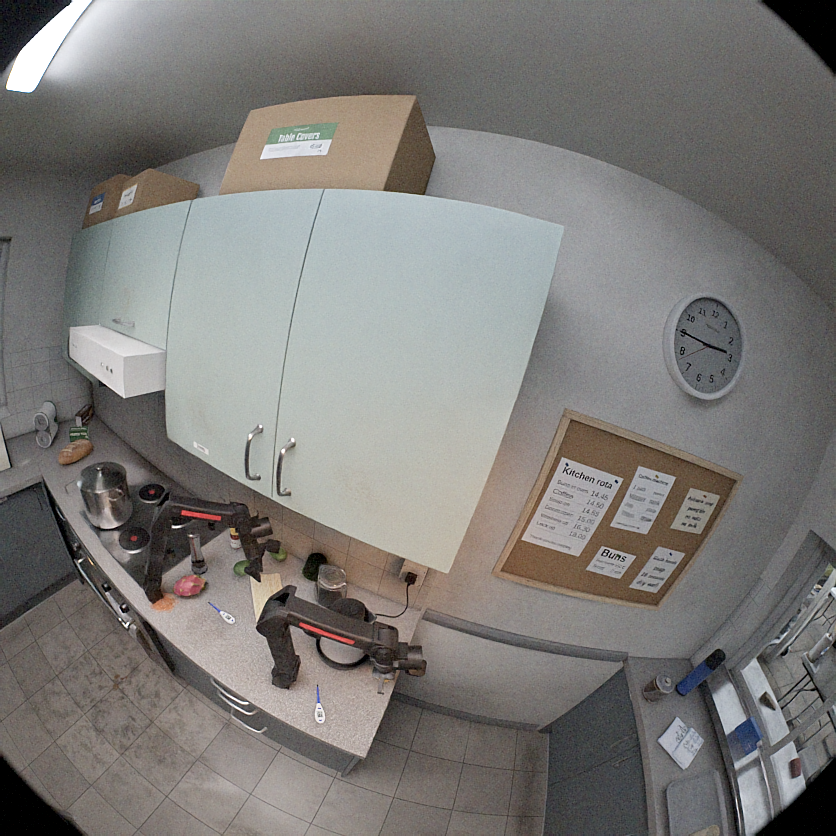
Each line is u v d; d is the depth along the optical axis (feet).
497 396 1.640
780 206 0.966
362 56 1.287
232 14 0.608
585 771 2.081
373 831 1.687
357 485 1.991
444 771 2.946
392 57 1.289
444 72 1.404
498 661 3.475
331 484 2.044
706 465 2.233
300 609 1.724
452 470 1.801
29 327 2.773
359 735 1.801
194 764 1.829
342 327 1.767
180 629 2.150
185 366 2.196
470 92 1.594
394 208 1.528
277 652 1.825
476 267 1.509
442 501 1.865
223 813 1.236
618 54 0.719
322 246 1.680
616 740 2.093
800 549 1.712
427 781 2.730
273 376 1.969
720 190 1.368
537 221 1.367
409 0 0.704
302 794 2.080
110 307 2.427
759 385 1.943
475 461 1.754
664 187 1.817
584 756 2.336
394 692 4.229
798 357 1.685
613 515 2.627
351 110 1.489
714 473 2.245
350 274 1.681
